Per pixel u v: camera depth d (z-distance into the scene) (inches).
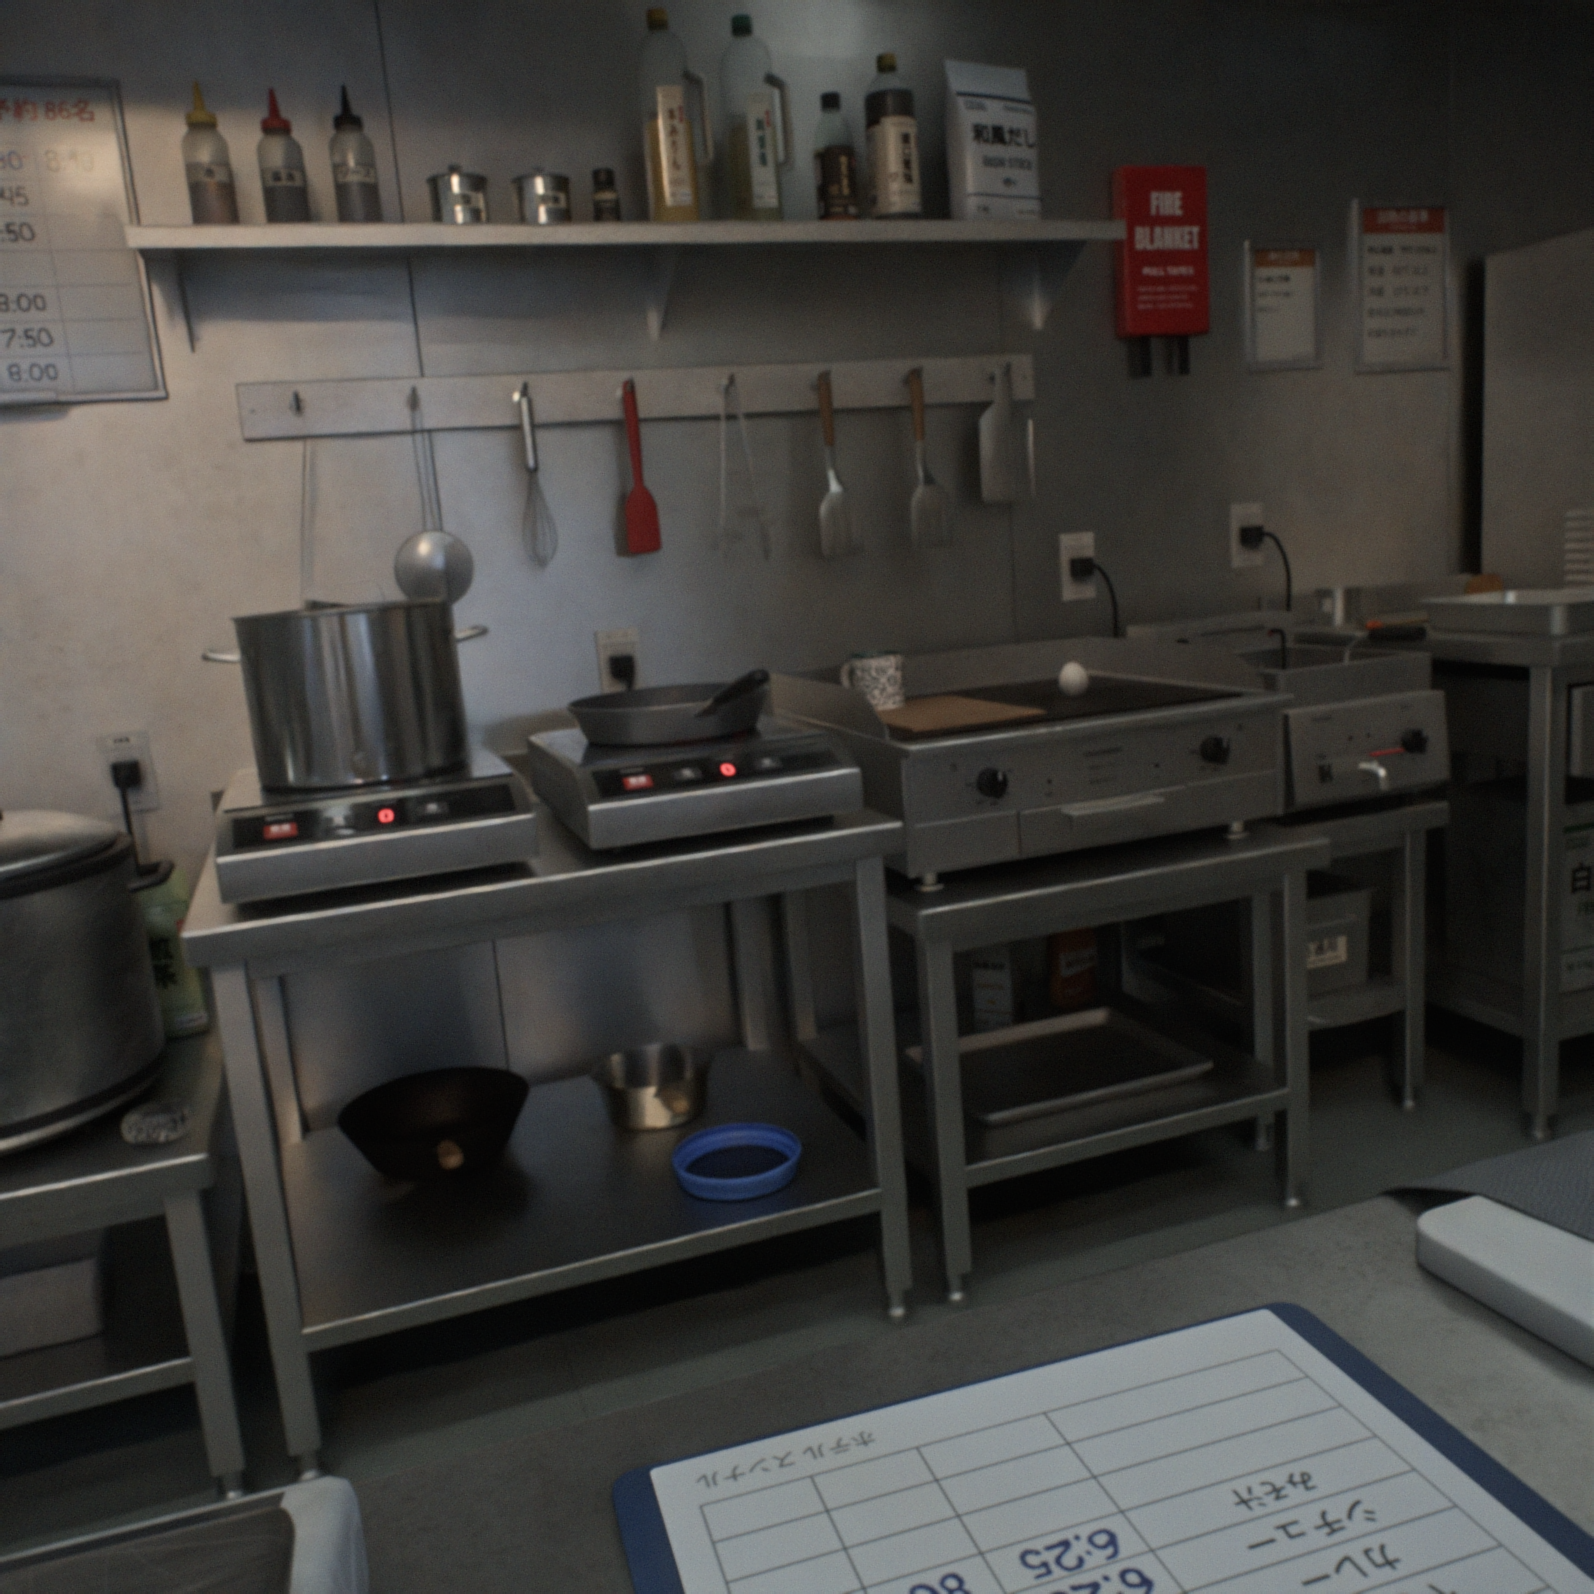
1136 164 96.09
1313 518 105.34
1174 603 102.33
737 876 65.21
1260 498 103.49
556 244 76.57
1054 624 99.24
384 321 81.41
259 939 58.42
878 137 84.62
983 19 90.88
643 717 69.34
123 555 78.62
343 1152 81.85
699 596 90.20
